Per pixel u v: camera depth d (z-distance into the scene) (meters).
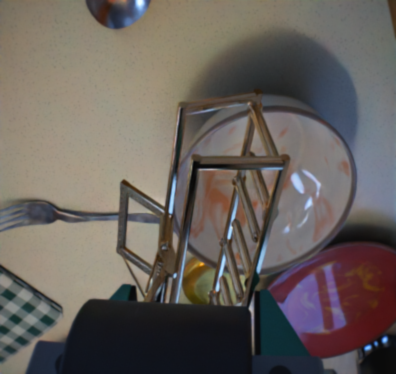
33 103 0.419
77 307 0.598
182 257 0.164
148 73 0.408
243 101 0.170
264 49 0.400
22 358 0.669
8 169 0.461
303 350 0.163
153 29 0.384
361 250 0.535
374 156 0.474
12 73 0.399
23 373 0.695
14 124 0.430
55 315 0.600
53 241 0.525
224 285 0.209
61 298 0.586
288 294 0.586
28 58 0.392
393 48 0.402
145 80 0.412
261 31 0.390
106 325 0.107
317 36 0.394
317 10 0.380
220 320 0.108
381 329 0.632
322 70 0.414
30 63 0.395
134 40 0.389
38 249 0.532
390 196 0.509
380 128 0.454
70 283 0.570
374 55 0.406
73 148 0.451
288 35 0.393
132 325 0.107
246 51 0.400
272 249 0.470
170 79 0.413
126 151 0.456
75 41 0.386
